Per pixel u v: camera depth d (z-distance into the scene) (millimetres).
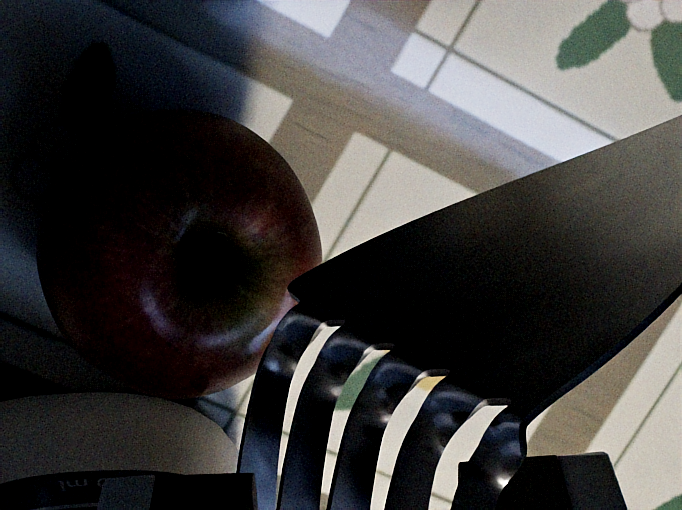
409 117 403
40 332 400
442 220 178
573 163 179
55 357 403
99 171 340
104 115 382
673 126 178
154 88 383
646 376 446
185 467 379
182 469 377
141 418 395
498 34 398
